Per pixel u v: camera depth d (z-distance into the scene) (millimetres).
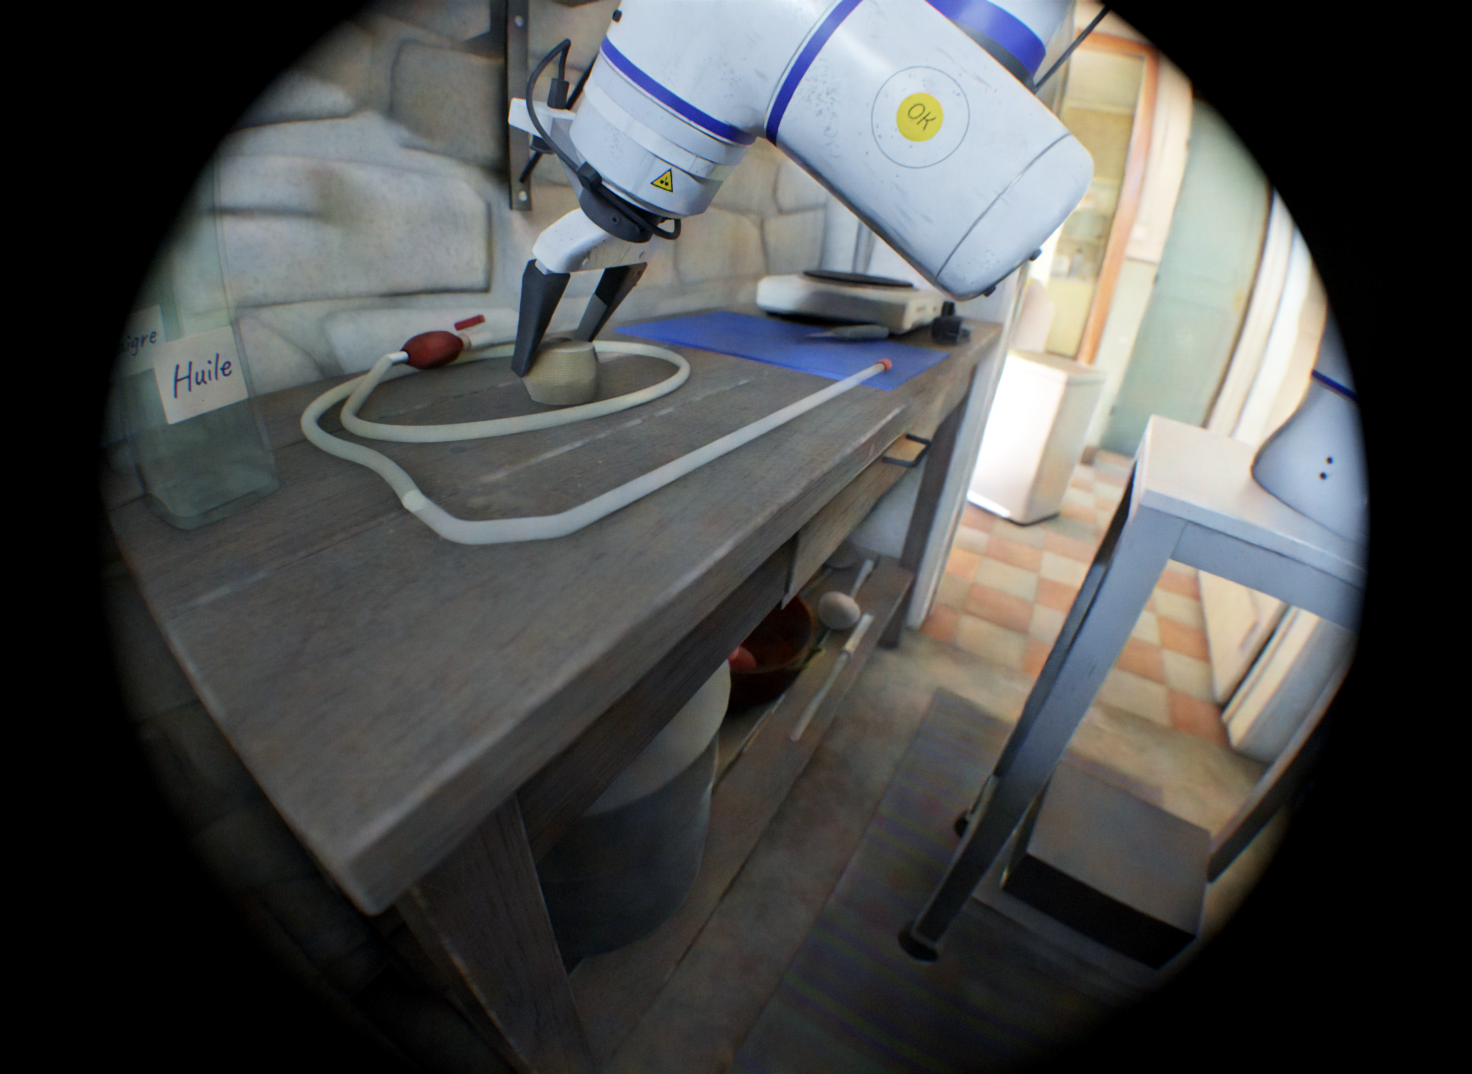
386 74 423
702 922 648
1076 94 4685
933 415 838
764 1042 707
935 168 233
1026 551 2031
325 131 402
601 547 255
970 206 237
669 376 531
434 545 246
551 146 294
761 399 484
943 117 221
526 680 181
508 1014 276
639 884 546
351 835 127
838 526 549
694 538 268
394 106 440
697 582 246
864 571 1332
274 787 136
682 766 485
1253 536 378
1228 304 2545
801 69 228
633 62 249
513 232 596
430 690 173
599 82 266
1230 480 453
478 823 165
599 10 570
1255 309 2404
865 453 432
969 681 1409
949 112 220
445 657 186
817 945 836
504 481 308
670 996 761
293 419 374
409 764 148
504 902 242
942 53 215
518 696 174
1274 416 1599
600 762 292
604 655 199
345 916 654
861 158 245
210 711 174
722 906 890
